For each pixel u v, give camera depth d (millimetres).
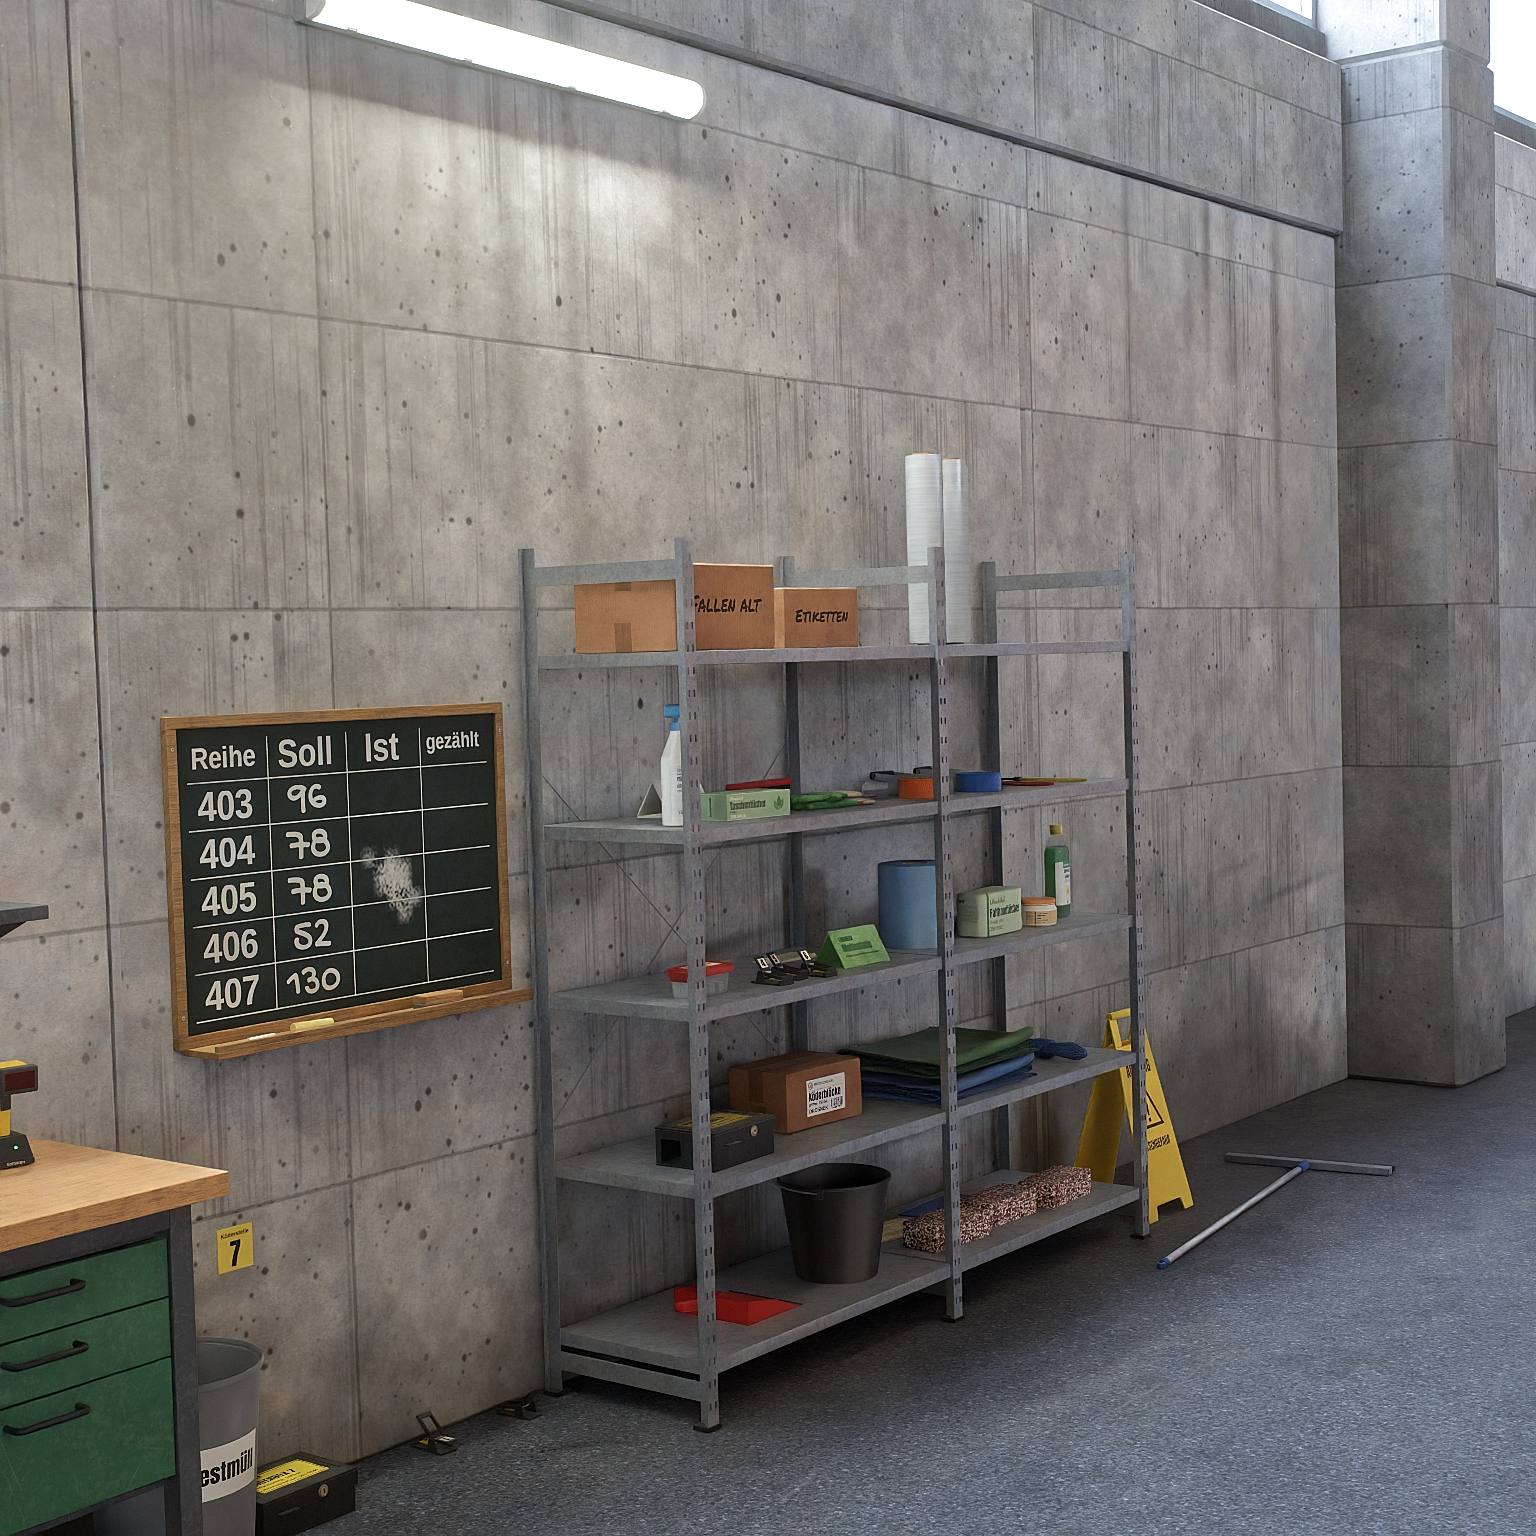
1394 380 8882
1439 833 8873
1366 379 8950
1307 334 8803
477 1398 5342
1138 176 7748
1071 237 7416
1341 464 9032
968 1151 6977
